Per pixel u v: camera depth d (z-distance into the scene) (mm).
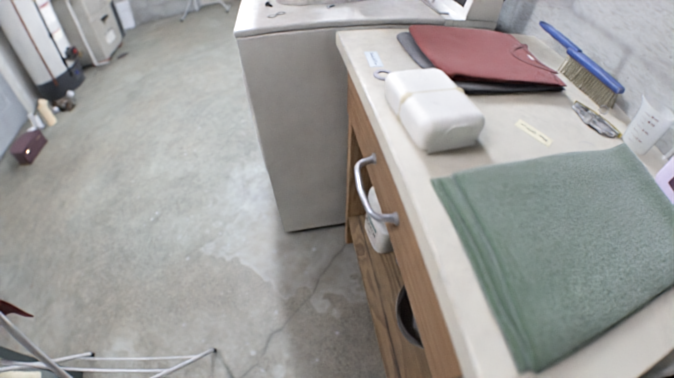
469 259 284
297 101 798
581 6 518
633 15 398
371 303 929
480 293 265
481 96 471
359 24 654
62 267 1167
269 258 1260
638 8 381
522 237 279
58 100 2176
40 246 1229
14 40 1587
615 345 219
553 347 210
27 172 1583
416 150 383
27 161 1605
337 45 637
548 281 249
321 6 700
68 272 1154
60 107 1992
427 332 370
